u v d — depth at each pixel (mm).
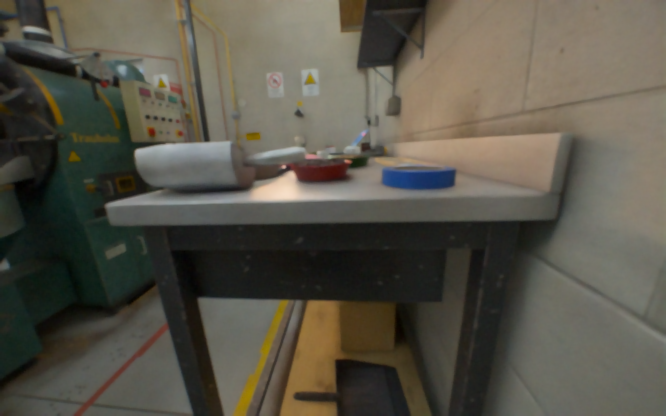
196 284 419
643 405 195
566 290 274
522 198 272
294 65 2776
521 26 333
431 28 685
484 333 351
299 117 2917
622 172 213
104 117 1377
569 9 258
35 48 1664
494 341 353
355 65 2725
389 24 836
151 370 1043
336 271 389
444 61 604
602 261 233
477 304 342
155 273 371
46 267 1234
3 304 965
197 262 407
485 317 344
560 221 281
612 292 223
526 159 302
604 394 229
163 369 1047
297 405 680
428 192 301
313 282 398
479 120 453
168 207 311
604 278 231
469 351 365
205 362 440
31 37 1711
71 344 1196
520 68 339
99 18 2800
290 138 3001
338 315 1048
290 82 2829
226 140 3072
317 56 2732
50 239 1294
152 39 2819
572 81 260
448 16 570
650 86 188
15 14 2813
